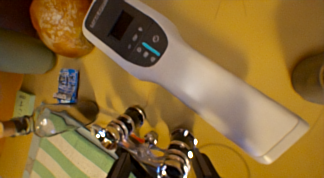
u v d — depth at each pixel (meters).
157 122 0.168
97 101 0.200
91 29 0.133
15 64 0.179
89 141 0.195
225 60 0.143
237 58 0.139
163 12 0.167
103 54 0.198
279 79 0.128
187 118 0.156
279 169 0.127
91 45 0.192
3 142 0.309
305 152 0.121
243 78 0.137
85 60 0.209
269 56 0.130
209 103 0.094
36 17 0.157
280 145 0.081
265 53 0.131
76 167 0.201
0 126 0.107
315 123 0.119
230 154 0.141
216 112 0.092
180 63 0.100
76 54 0.189
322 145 0.117
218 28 0.146
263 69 0.132
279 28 0.128
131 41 0.117
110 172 0.109
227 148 0.142
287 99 0.125
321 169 0.117
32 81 0.253
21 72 0.196
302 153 0.121
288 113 0.081
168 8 0.165
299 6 0.123
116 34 0.125
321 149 0.117
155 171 0.163
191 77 0.097
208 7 0.149
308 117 0.120
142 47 0.113
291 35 0.125
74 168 0.203
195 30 0.154
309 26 0.121
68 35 0.163
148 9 0.115
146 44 0.113
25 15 0.251
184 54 0.099
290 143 0.080
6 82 0.268
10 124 0.112
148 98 0.173
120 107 0.187
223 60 0.144
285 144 0.080
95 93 0.202
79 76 0.213
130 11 0.118
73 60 0.218
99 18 0.130
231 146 0.140
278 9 0.128
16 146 0.267
